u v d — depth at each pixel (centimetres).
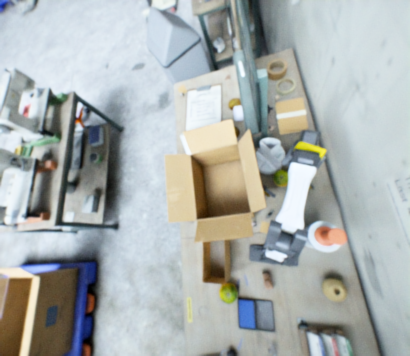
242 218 78.2
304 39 97.6
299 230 50.4
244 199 101.5
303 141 63.7
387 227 56.9
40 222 151.3
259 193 72.1
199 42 165.6
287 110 104.8
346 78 65.2
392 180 51.1
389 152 50.7
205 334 90.8
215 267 97.2
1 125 138.9
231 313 89.9
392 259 57.2
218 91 124.1
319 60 84.1
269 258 79.9
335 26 66.5
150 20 161.4
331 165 90.7
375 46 49.2
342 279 81.3
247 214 79.1
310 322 80.7
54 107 185.3
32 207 158.3
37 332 152.7
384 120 50.5
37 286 147.0
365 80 55.4
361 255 76.2
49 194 156.4
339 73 69.2
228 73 126.1
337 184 87.6
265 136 99.8
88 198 196.4
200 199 96.1
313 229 65.3
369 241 68.4
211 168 111.6
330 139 86.8
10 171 145.5
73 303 183.2
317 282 83.5
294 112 103.3
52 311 165.1
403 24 40.2
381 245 61.5
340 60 67.0
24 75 158.2
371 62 51.7
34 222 153.2
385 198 55.6
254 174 75.2
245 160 82.2
